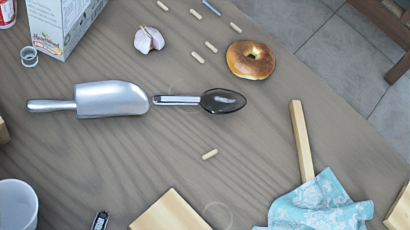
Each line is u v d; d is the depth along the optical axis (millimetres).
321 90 787
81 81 779
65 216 655
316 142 729
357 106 1662
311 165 686
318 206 648
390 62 1795
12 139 718
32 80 778
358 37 1862
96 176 689
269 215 657
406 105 1674
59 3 657
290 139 731
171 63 805
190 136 730
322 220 610
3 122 657
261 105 765
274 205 659
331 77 1733
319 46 1818
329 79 1727
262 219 657
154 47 810
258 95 776
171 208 647
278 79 796
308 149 701
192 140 726
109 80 782
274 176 695
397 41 1586
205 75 794
